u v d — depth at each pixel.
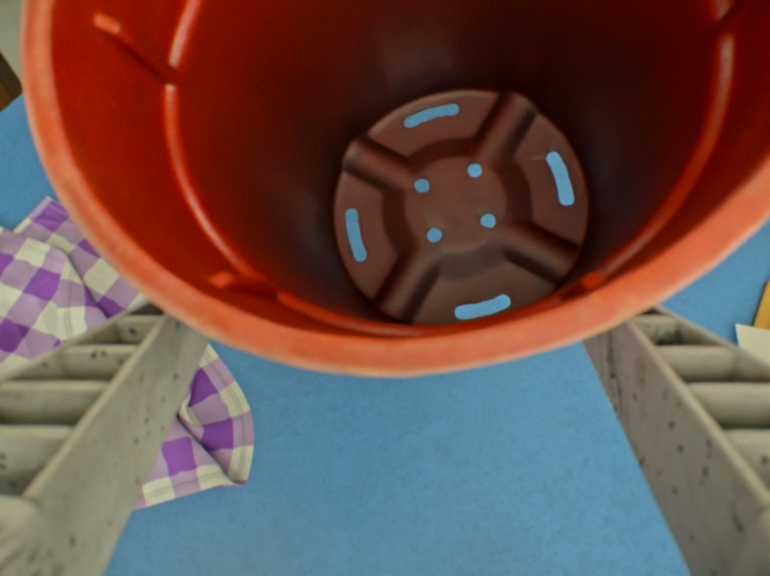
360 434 0.396
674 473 0.092
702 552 0.084
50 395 0.095
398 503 0.379
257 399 0.400
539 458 0.398
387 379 0.413
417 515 0.377
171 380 0.116
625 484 0.396
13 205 0.446
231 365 0.408
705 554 0.083
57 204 0.448
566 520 0.383
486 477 0.390
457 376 0.418
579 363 0.429
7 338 0.401
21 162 0.462
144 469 0.104
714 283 0.466
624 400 0.112
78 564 0.082
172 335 0.117
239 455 0.383
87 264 0.429
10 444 0.084
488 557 0.370
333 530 0.370
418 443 0.396
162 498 0.364
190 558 0.357
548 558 0.373
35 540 0.072
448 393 0.412
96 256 0.433
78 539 0.082
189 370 0.126
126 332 0.116
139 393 0.102
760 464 0.083
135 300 0.420
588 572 0.371
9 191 0.450
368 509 0.376
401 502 0.380
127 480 0.097
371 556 0.365
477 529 0.377
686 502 0.088
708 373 0.104
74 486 0.081
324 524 0.371
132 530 0.361
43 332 0.405
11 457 0.085
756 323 0.449
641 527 0.385
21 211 0.444
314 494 0.378
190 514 0.367
